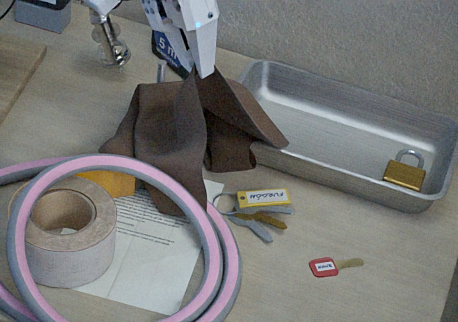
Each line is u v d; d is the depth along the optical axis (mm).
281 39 1178
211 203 988
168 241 961
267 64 1121
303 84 1120
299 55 1183
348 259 970
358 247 987
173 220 982
